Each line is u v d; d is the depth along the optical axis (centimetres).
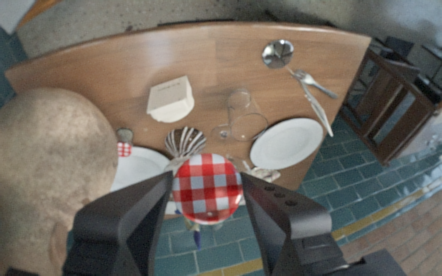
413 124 72.2
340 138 133.6
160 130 43.0
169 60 31.5
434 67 182.3
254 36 33.9
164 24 80.4
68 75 24.2
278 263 8.4
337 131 137.9
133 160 45.3
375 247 88.2
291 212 7.8
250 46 35.3
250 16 94.3
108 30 70.5
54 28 54.7
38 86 22.0
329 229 8.0
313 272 6.2
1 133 11.4
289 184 93.6
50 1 18.5
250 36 33.6
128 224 6.0
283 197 9.5
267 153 64.3
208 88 39.4
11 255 9.4
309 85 48.4
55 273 13.5
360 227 94.3
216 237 81.5
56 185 16.3
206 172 12.0
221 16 89.2
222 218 11.8
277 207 8.5
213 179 12.1
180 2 76.2
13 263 9.1
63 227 17.2
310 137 65.0
